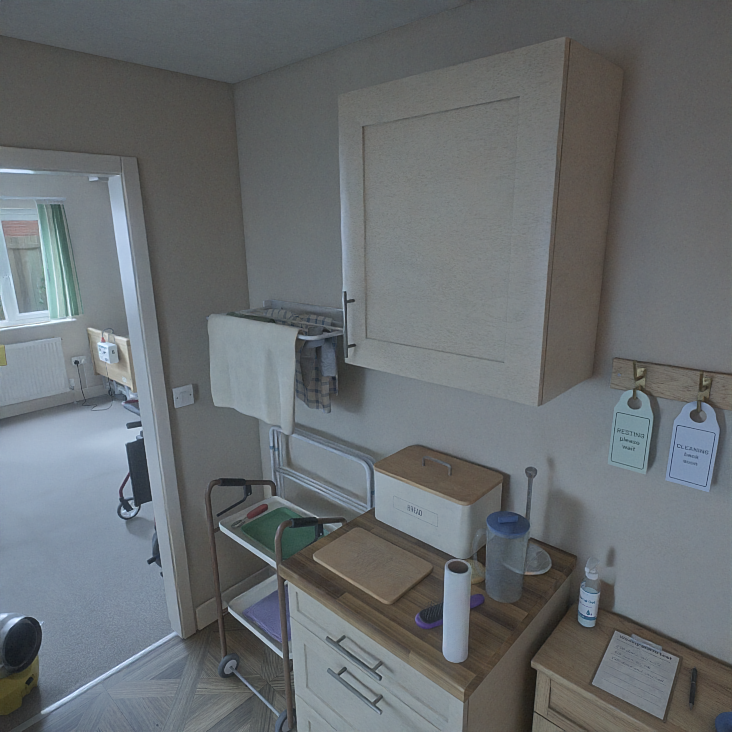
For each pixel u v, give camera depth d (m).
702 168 1.106
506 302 1.139
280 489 2.497
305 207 1.971
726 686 1.206
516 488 1.588
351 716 1.433
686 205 1.140
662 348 1.231
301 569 1.456
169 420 2.159
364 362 1.470
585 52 1.009
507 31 1.325
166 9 1.387
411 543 1.566
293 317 1.962
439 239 1.224
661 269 1.198
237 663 2.200
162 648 2.340
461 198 1.162
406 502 1.584
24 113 1.620
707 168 1.101
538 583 1.383
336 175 1.829
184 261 2.090
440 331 1.276
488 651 1.166
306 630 1.488
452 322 1.247
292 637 1.551
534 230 1.056
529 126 1.020
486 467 1.648
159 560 2.776
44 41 1.605
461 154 1.140
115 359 5.164
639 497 1.339
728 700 1.170
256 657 2.282
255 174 2.134
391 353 1.393
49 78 1.653
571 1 1.211
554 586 1.391
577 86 1.008
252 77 2.024
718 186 1.094
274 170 2.049
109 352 5.111
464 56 1.417
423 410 1.778
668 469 1.235
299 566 1.469
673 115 1.122
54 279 5.285
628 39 1.150
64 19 1.440
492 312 1.168
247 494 2.122
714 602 1.268
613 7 1.157
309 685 1.555
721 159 1.081
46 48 1.633
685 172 1.128
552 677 1.255
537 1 1.261
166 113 1.939
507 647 1.213
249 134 2.108
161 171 1.962
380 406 1.916
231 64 1.864
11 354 5.152
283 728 1.905
